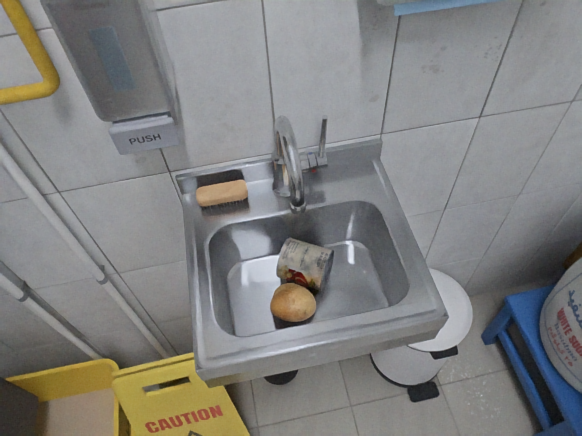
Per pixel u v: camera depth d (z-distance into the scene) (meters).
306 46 0.671
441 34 0.701
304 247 0.830
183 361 0.955
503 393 1.424
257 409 1.432
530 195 1.146
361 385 1.462
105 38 0.506
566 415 1.109
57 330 1.119
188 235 0.805
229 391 1.469
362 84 0.750
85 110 0.681
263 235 0.866
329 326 0.694
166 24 0.600
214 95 0.708
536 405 1.276
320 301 0.853
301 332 0.691
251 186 0.868
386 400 1.430
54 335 1.233
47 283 1.026
